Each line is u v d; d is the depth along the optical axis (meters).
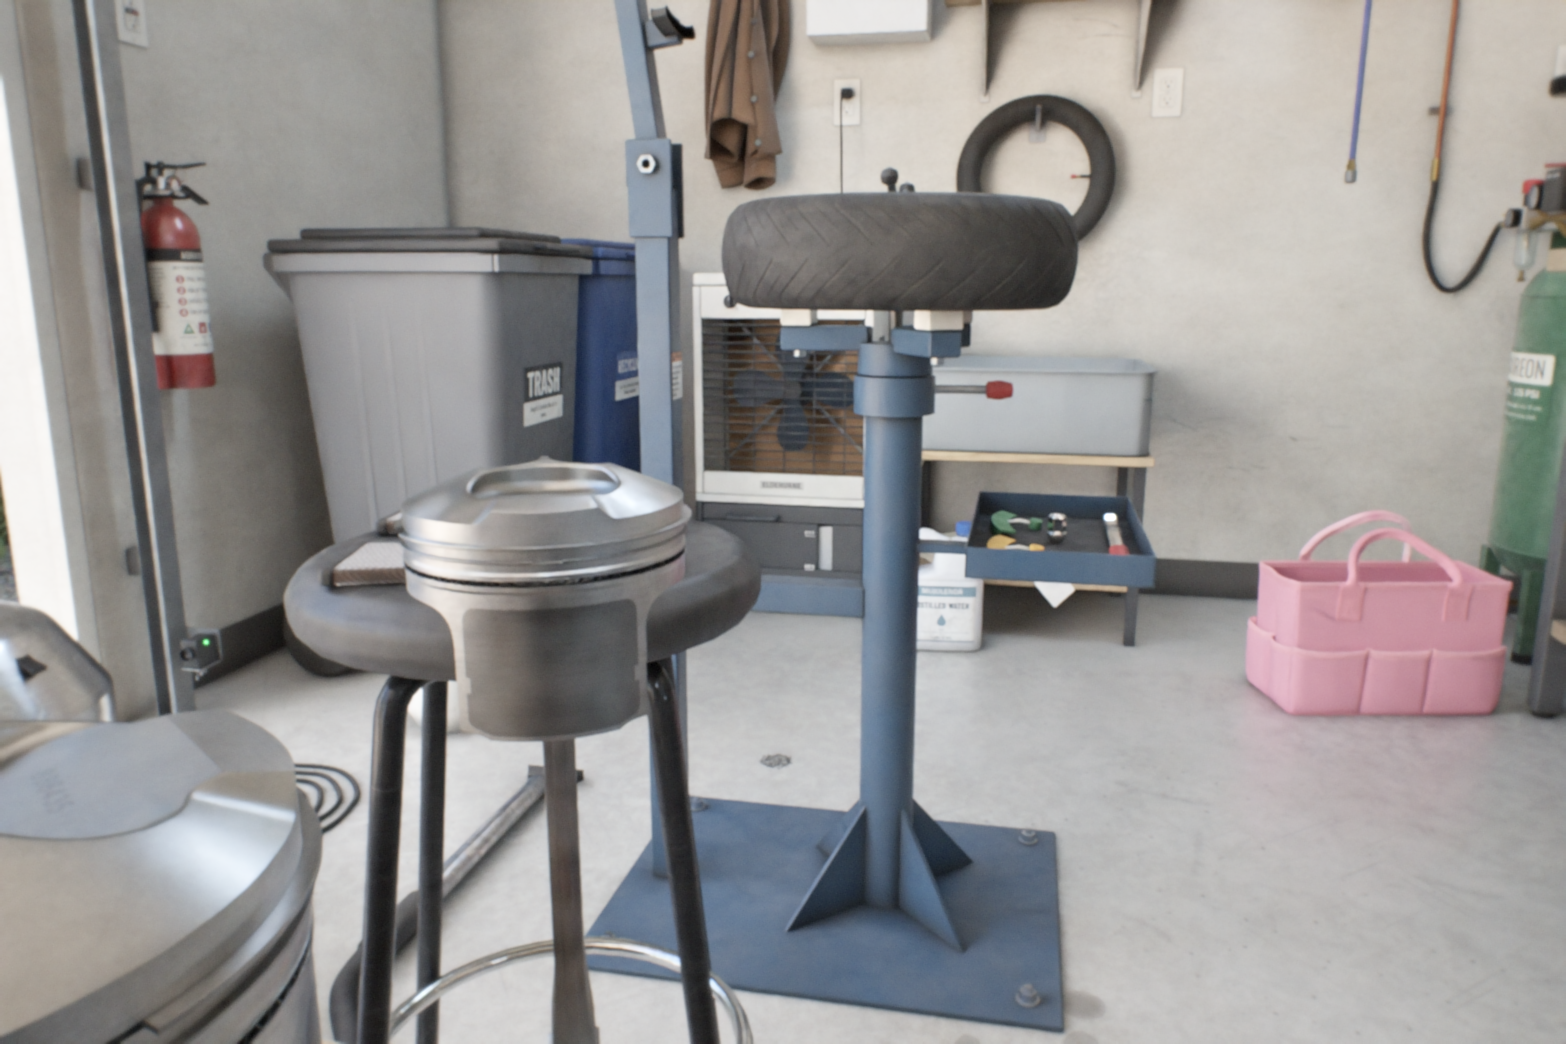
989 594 2.956
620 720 0.350
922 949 1.363
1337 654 2.096
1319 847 1.629
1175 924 1.431
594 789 1.809
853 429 2.878
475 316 2.103
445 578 0.339
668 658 0.947
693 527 0.890
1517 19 2.537
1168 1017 1.249
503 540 0.328
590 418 2.686
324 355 2.183
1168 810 1.742
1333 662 2.100
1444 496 2.772
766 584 1.410
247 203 2.340
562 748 0.378
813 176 2.928
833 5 2.710
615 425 2.789
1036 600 2.901
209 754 0.155
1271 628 2.202
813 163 2.922
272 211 2.418
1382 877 1.547
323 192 2.589
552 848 0.386
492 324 2.113
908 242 1.108
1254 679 2.266
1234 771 1.883
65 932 0.117
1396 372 2.737
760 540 2.730
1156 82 2.711
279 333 2.458
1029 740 2.009
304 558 2.579
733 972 1.316
